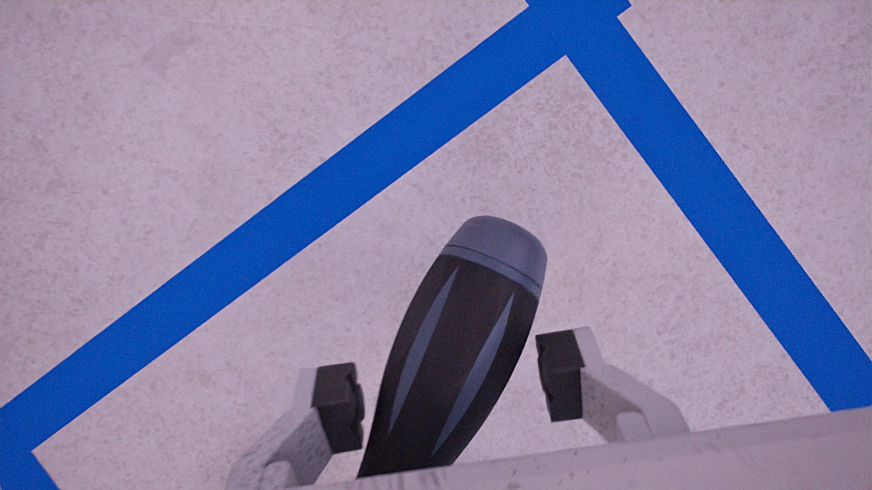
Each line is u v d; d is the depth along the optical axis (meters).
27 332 0.453
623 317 0.414
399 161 0.417
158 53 0.425
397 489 0.124
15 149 0.441
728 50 0.392
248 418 0.444
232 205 0.430
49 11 0.429
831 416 0.123
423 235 0.420
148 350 0.446
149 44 0.425
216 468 0.450
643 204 0.406
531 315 0.170
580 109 0.404
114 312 0.446
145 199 0.436
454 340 0.159
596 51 0.399
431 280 0.170
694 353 0.412
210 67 0.423
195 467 0.451
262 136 0.424
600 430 0.160
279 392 0.440
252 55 0.419
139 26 0.425
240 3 0.417
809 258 0.399
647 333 0.413
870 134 0.389
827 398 0.406
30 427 0.460
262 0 0.415
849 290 0.399
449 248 0.172
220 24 0.419
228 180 0.429
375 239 0.424
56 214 0.443
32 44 0.433
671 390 0.415
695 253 0.406
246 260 0.433
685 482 0.115
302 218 0.427
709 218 0.402
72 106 0.434
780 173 0.396
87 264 0.444
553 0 0.398
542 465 0.123
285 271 0.431
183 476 0.453
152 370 0.447
